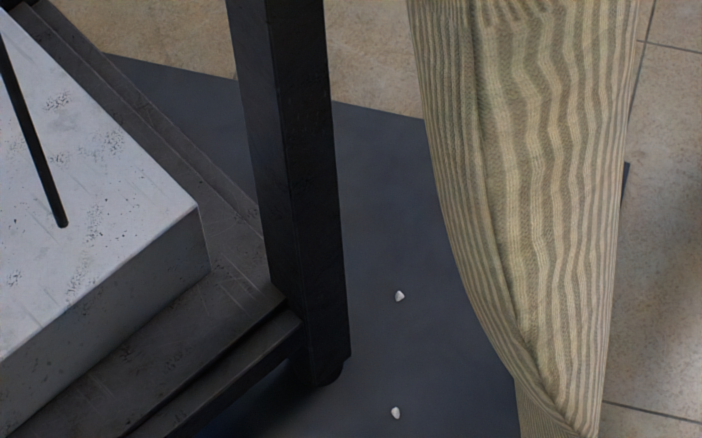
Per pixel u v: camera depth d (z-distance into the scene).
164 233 1.228
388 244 1.496
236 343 1.301
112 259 1.217
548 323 0.352
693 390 1.433
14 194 1.242
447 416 1.426
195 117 1.556
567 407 0.369
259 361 1.305
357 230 1.502
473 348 1.451
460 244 0.360
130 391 1.283
